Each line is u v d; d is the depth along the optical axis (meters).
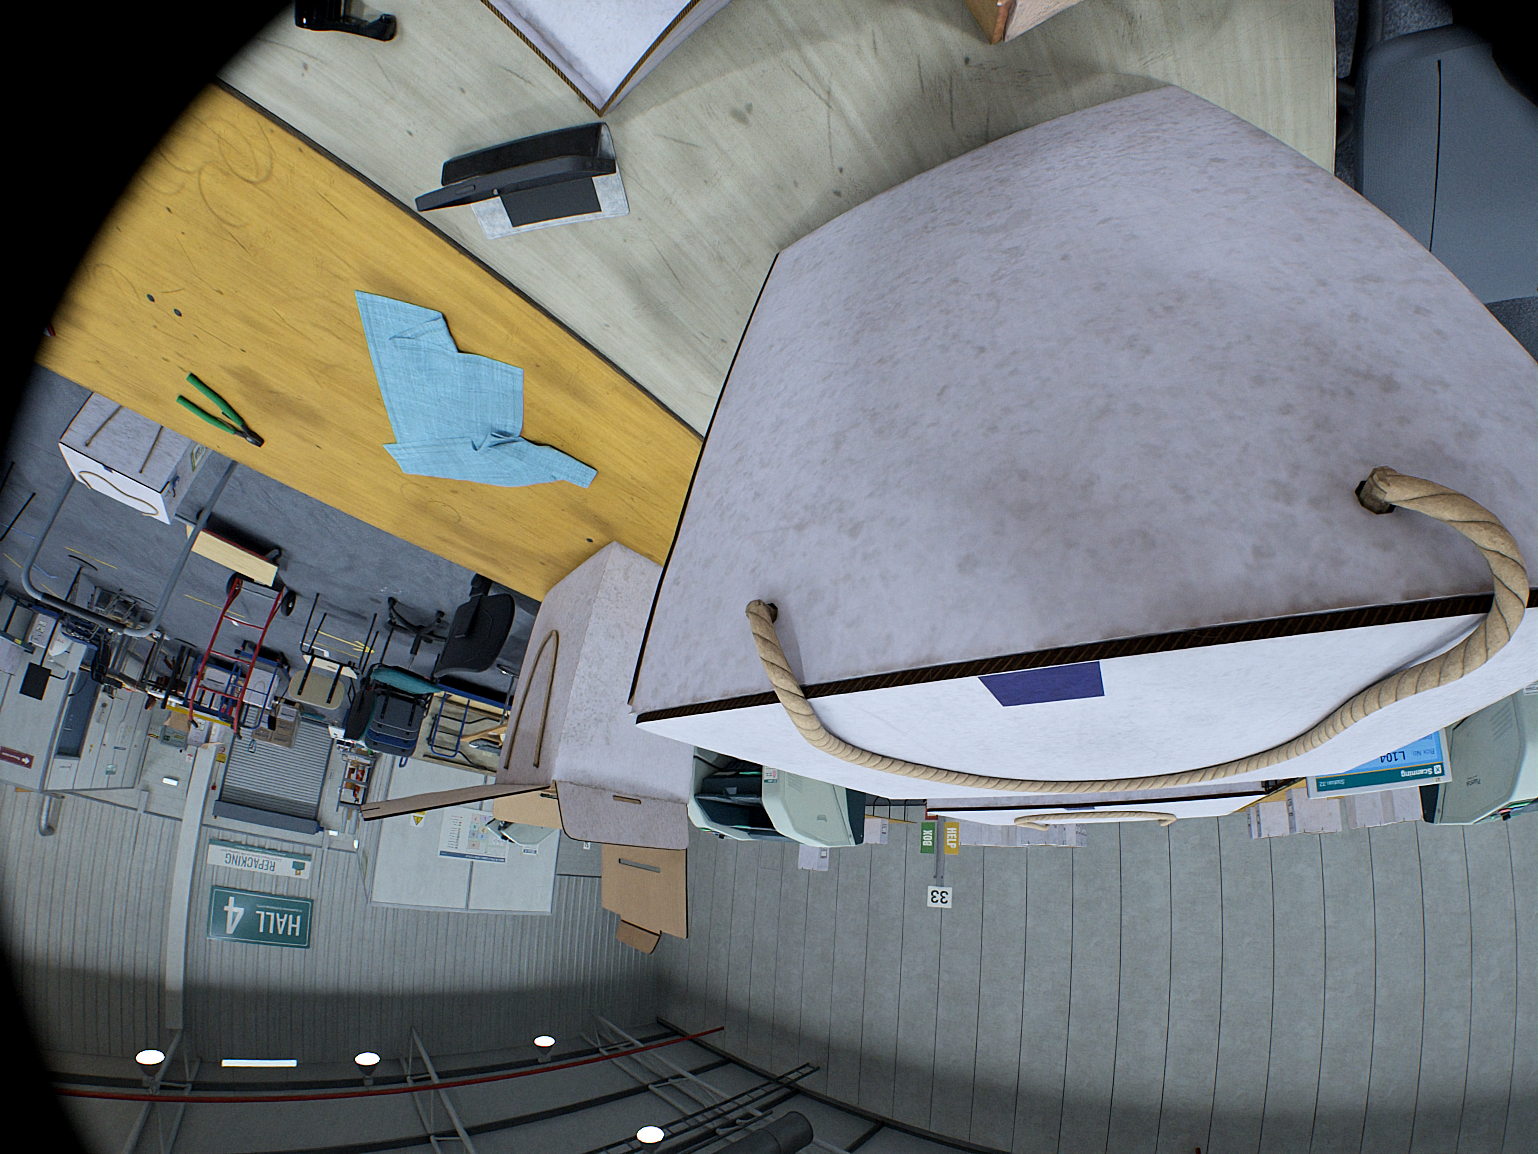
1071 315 0.133
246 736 6.409
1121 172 0.144
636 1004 15.085
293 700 5.834
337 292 0.243
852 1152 8.963
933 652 0.122
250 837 6.253
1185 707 0.129
